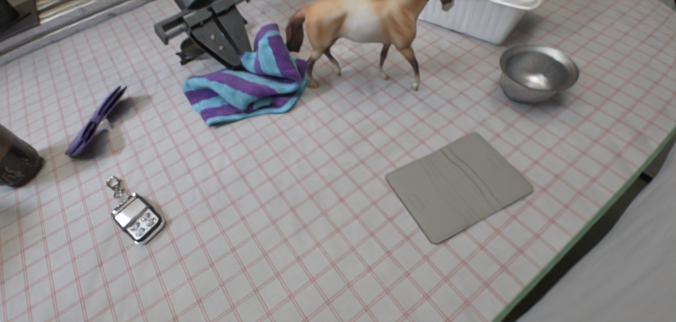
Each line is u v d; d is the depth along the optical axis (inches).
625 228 10.29
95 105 18.51
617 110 14.48
